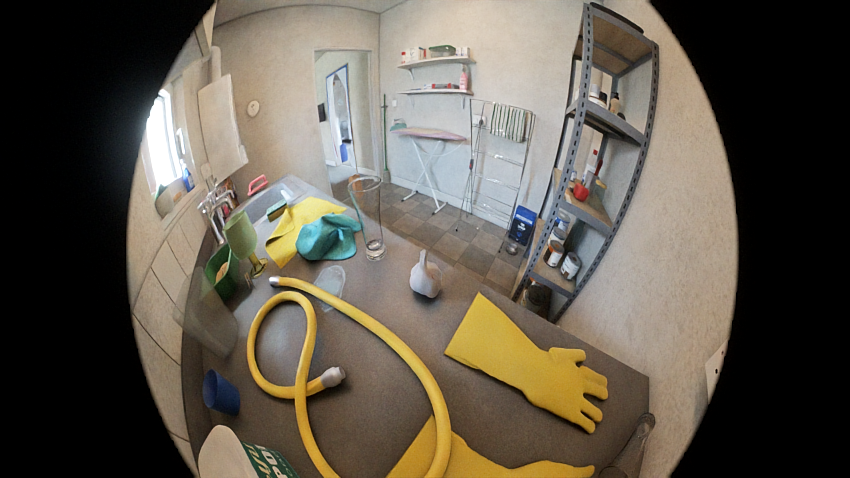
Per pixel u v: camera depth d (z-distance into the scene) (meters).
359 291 0.302
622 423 0.093
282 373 0.176
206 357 0.114
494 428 0.159
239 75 0.455
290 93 1.089
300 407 0.133
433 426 0.157
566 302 0.822
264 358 0.181
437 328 0.262
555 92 0.993
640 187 0.318
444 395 0.194
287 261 0.340
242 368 0.151
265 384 0.143
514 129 1.396
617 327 0.328
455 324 0.268
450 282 0.325
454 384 0.204
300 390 0.147
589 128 0.952
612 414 0.115
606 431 0.101
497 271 1.593
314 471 0.094
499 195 1.927
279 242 0.388
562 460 0.102
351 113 2.622
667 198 0.161
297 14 0.518
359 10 1.014
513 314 0.278
